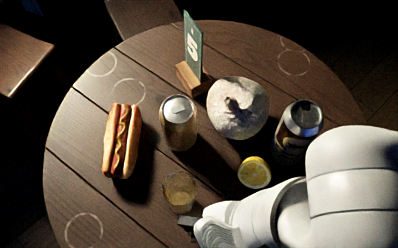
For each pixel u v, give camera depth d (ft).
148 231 2.119
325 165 0.810
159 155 2.332
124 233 2.109
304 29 7.284
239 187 2.244
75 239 2.087
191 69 2.474
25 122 4.218
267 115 2.230
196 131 2.233
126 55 2.695
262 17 7.411
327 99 2.537
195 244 2.086
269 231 1.058
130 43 2.739
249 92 2.131
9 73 3.779
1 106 6.401
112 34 7.164
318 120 1.897
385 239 0.703
